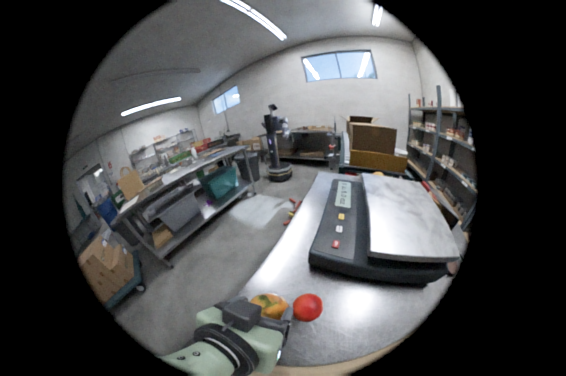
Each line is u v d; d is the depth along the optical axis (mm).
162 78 1495
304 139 3064
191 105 4613
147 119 2986
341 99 1997
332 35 1051
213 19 533
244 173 2329
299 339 81
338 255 166
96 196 2707
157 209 988
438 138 462
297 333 93
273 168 2220
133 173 732
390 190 216
